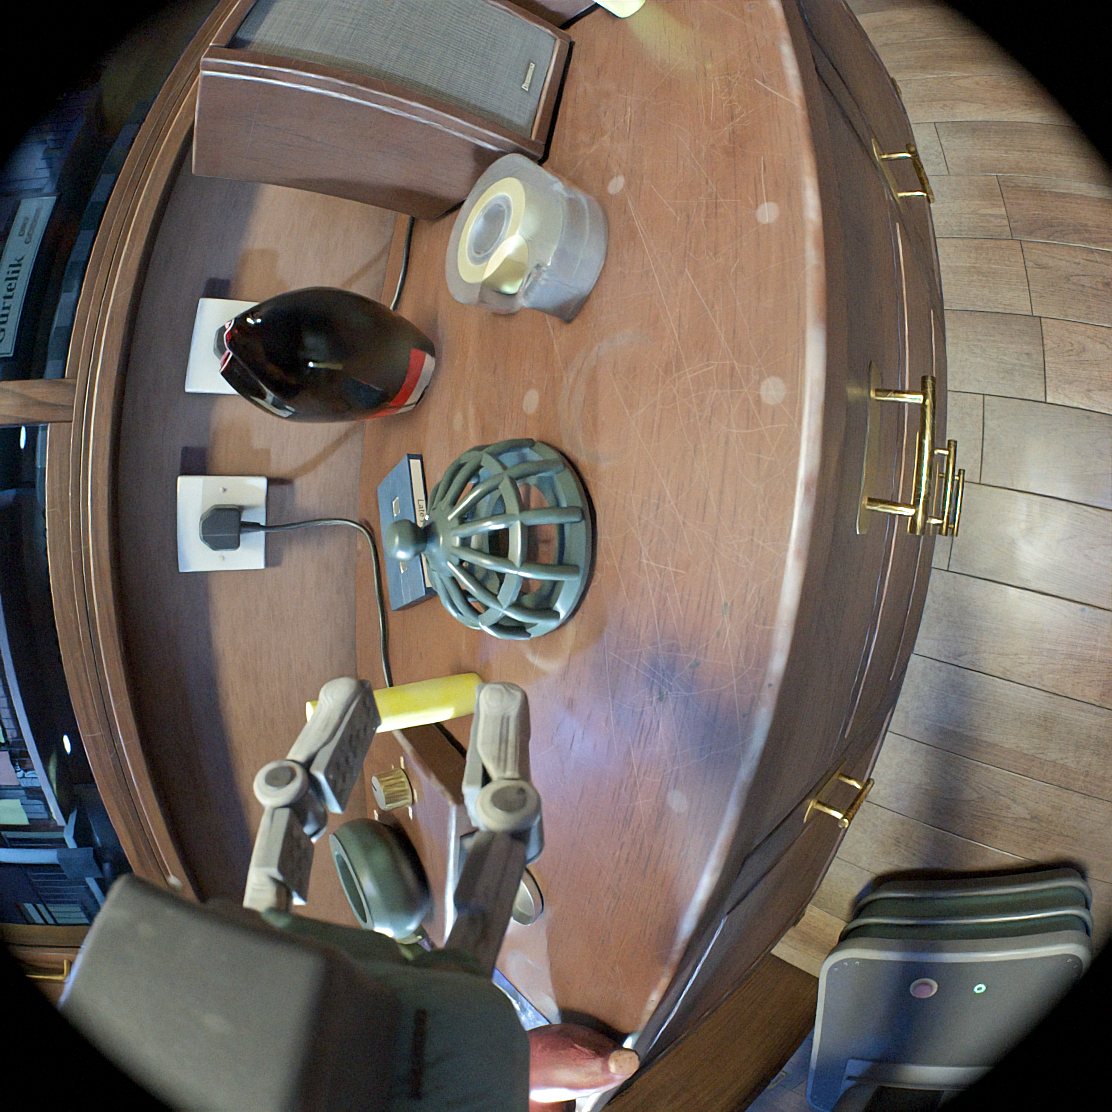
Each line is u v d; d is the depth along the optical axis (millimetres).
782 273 134
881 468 250
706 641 166
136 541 323
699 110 145
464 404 289
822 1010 478
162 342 303
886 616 341
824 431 136
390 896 261
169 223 270
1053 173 319
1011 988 244
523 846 80
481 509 260
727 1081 484
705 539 166
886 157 241
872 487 234
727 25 121
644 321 181
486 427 270
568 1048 179
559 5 176
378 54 142
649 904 183
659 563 182
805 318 130
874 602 310
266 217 330
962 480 455
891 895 567
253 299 348
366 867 268
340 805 95
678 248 165
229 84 117
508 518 189
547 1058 176
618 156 183
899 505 214
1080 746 408
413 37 147
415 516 319
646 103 165
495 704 110
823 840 486
